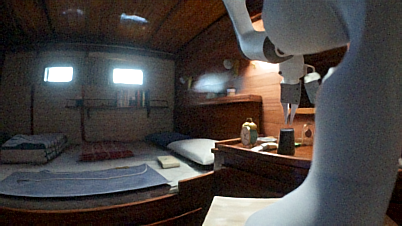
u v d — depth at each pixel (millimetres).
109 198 531
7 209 193
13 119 908
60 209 389
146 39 1728
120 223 519
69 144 1296
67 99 1264
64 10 826
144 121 1971
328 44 133
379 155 61
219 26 1416
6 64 763
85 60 1416
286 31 158
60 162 809
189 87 1859
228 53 1340
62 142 1111
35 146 672
